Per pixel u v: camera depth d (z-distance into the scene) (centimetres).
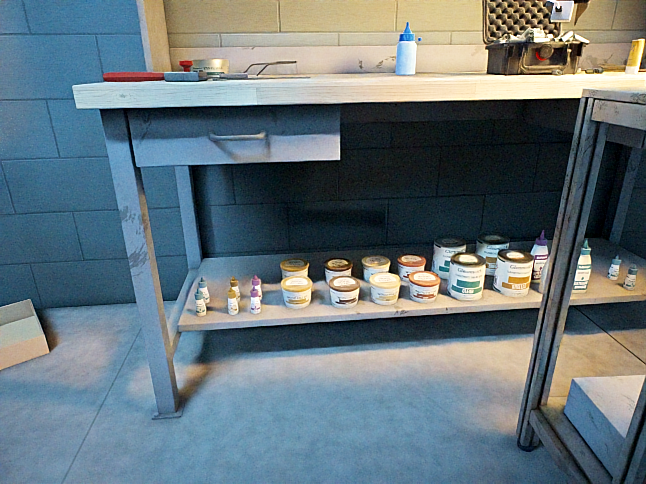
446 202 179.1
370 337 156.2
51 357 147.8
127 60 148.2
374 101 91.2
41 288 174.8
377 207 176.8
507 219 184.7
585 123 80.6
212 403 126.6
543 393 102.6
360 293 144.3
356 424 118.5
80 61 146.9
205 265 166.2
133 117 92.6
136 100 86.4
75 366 143.2
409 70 122.5
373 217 178.2
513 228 186.6
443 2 151.6
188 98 87.2
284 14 148.0
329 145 99.0
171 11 144.3
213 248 176.0
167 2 143.2
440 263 152.3
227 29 147.9
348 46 152.2
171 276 178.6
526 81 92.8
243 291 146.7
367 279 150.9
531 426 106.2
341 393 129.8
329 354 147.3
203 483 102.4
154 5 131.9
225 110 94.0
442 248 150.0
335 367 140.9
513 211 183.7
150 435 115.9
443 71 158.5
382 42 154.3
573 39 104.8
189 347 152.0
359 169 170.3
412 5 151.0
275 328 162.3
